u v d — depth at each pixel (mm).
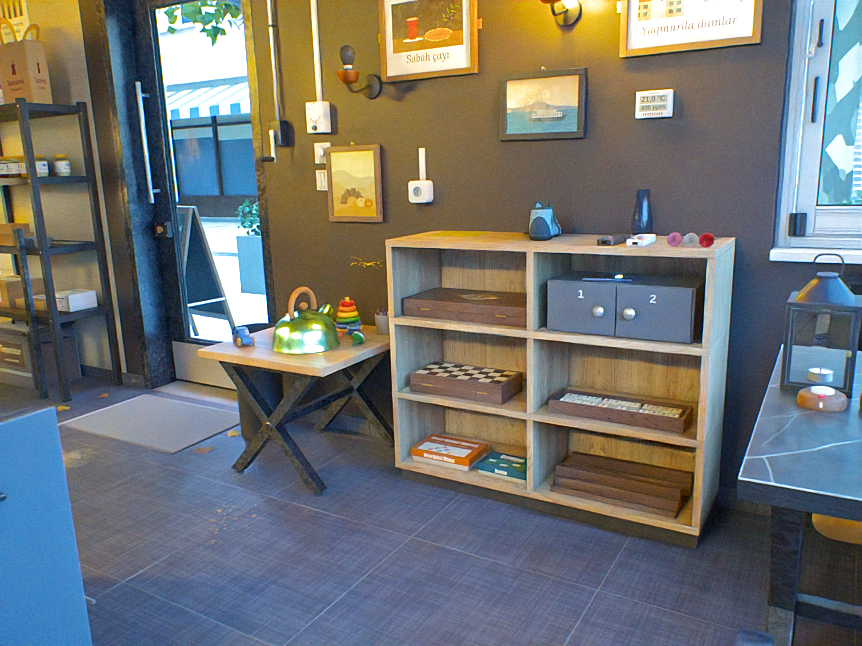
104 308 3817
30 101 3461
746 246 2157
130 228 3651
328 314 2717
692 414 2215
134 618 1860
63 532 1340
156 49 3522
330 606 1886
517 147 2471
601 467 2406
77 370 4080
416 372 2522
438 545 2171
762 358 2200
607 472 2370
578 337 2129
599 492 2263
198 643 1753
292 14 2848
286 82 2935
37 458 1283
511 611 1840
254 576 2036
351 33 2724
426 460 2579
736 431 2286
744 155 2108
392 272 2437
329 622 1819
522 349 2617
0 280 3960
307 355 2500
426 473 2537
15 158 3634
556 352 2403
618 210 2335
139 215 3680
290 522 2342
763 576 1958
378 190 2776
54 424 1306
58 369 3640
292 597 1930
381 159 2772
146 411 3474
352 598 1917
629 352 2408
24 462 1263
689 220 2227
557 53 2332
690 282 2059
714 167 2158
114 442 3095
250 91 3045
